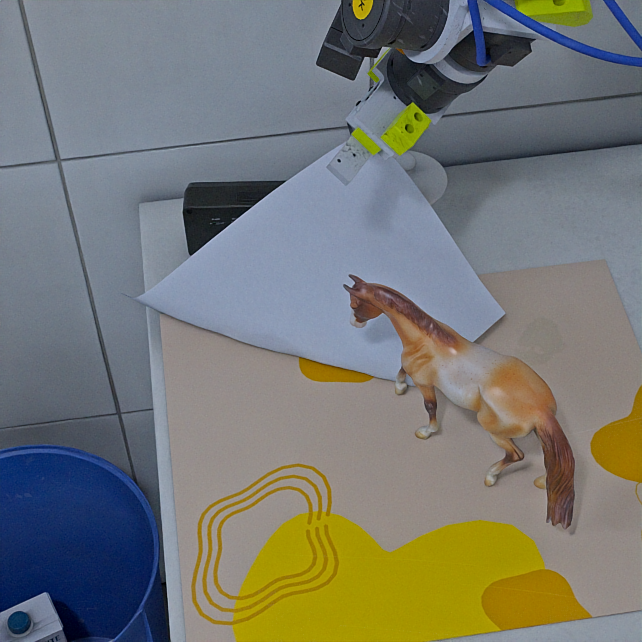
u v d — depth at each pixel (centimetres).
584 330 117.3
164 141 125.7
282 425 111.4
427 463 108.5
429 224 113.2
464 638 98.3
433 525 104.6
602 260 122.8
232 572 102.3
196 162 128.3
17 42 114.9
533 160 132.2
